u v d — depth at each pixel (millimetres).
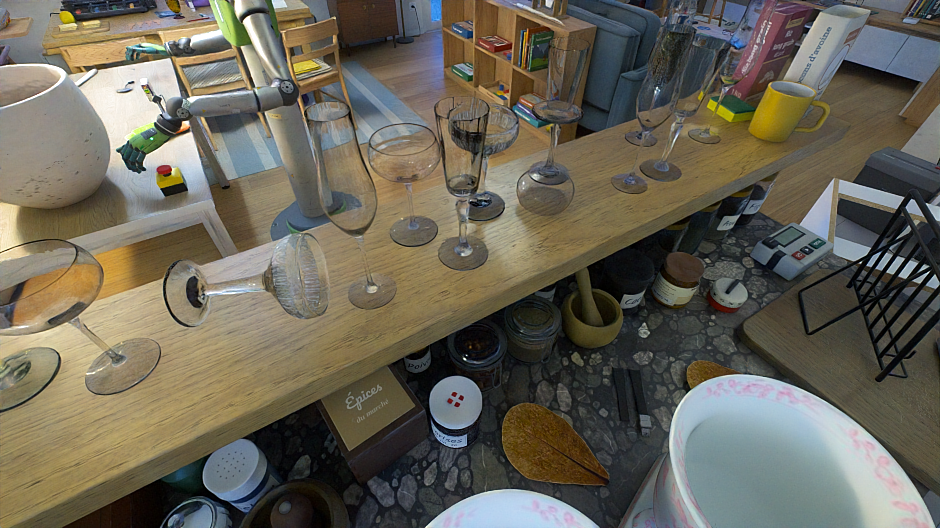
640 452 663
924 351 775
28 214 1257
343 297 536
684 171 752
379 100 3662
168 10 2968
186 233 2392
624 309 840
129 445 402
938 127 2439
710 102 928
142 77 2008
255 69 1721
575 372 763
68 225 1222
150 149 1267
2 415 422
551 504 384
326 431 683
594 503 610
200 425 416
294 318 511
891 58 3847
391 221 646
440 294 540
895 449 647
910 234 706
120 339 488
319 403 614
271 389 444
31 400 434
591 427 691
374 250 599
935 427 672
